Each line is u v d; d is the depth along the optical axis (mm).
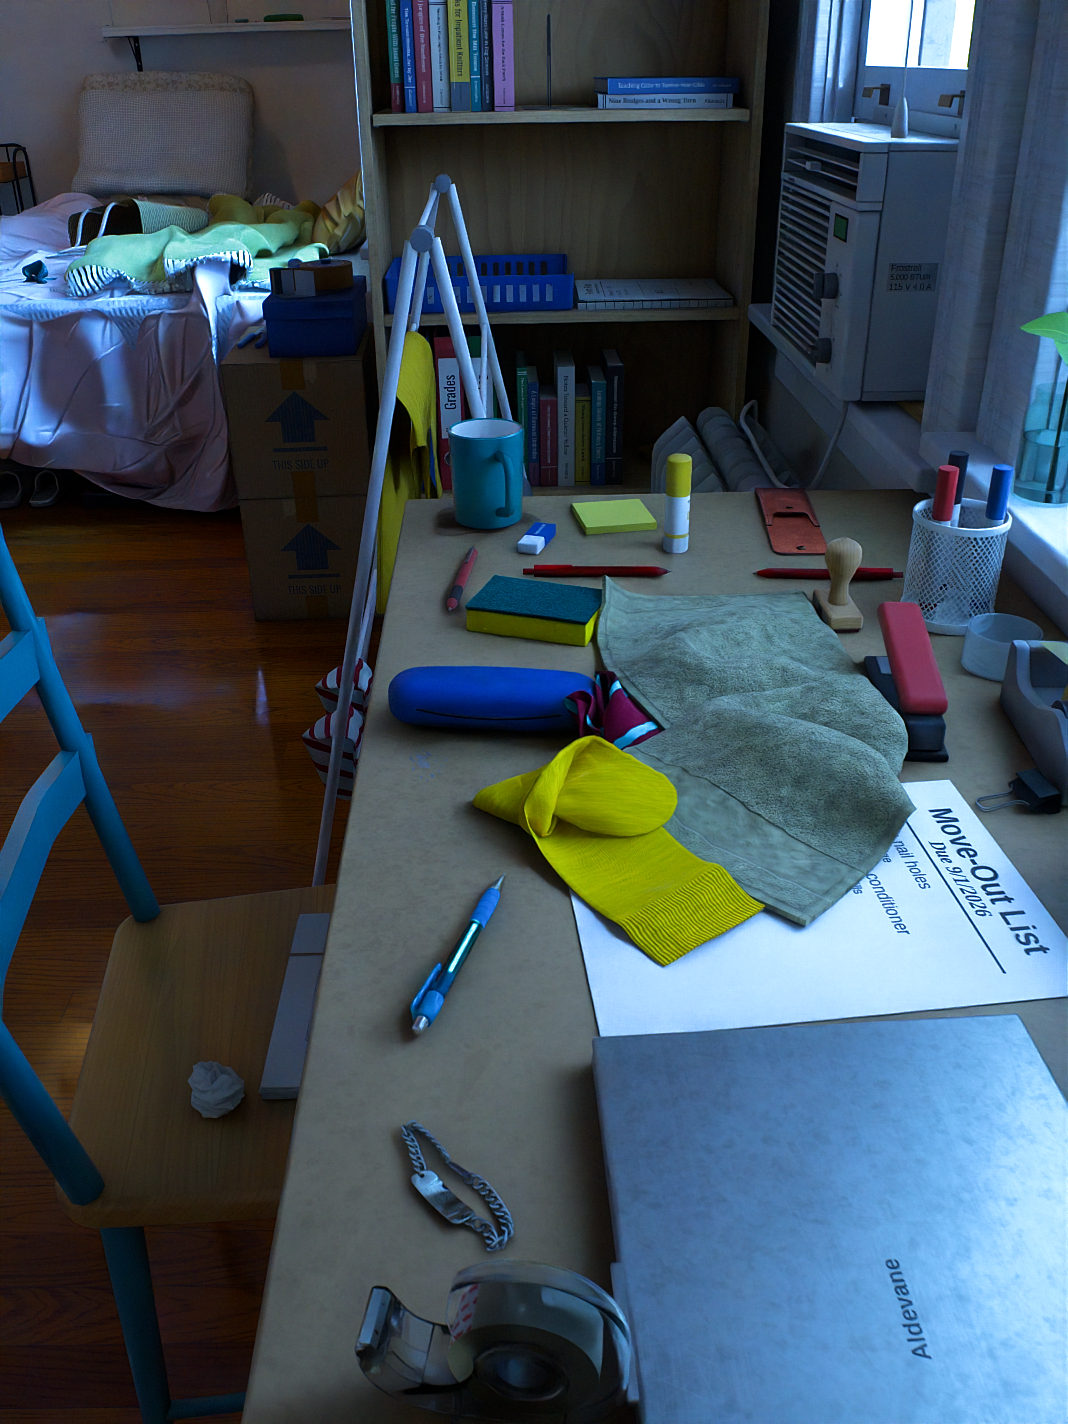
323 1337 470
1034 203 1079
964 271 1251
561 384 2244
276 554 2745
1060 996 633
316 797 2156
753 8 1958
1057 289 1052
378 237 2092
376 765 851
